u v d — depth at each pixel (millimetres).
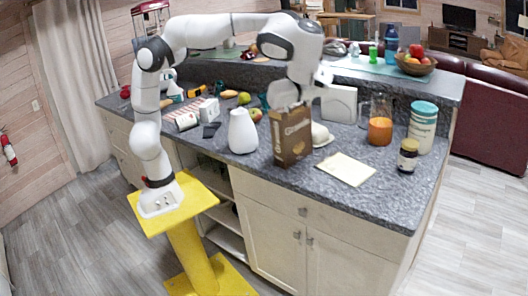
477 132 2166
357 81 1284
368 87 1296
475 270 1408
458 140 2355
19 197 2379
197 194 1274
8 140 2109
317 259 1161
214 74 1983
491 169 2212
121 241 2064
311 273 1244
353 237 960
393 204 848
